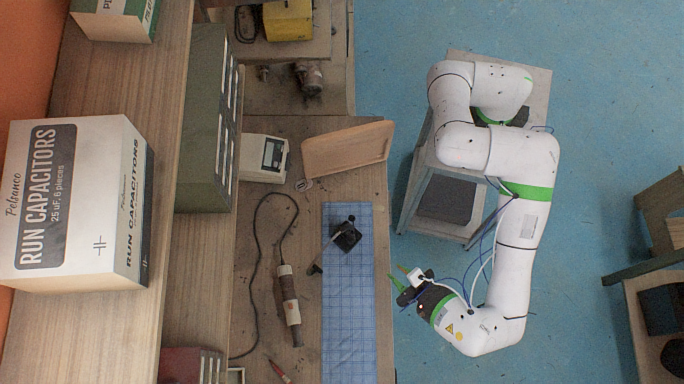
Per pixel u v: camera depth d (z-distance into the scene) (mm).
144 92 814
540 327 2476
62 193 634
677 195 2360
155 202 758
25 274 602
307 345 1583
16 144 653
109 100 808
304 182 1743
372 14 3020
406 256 2572
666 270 2382
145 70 826
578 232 2628
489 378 2398
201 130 1202
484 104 1615
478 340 1204
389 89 2866
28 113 756
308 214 1714
